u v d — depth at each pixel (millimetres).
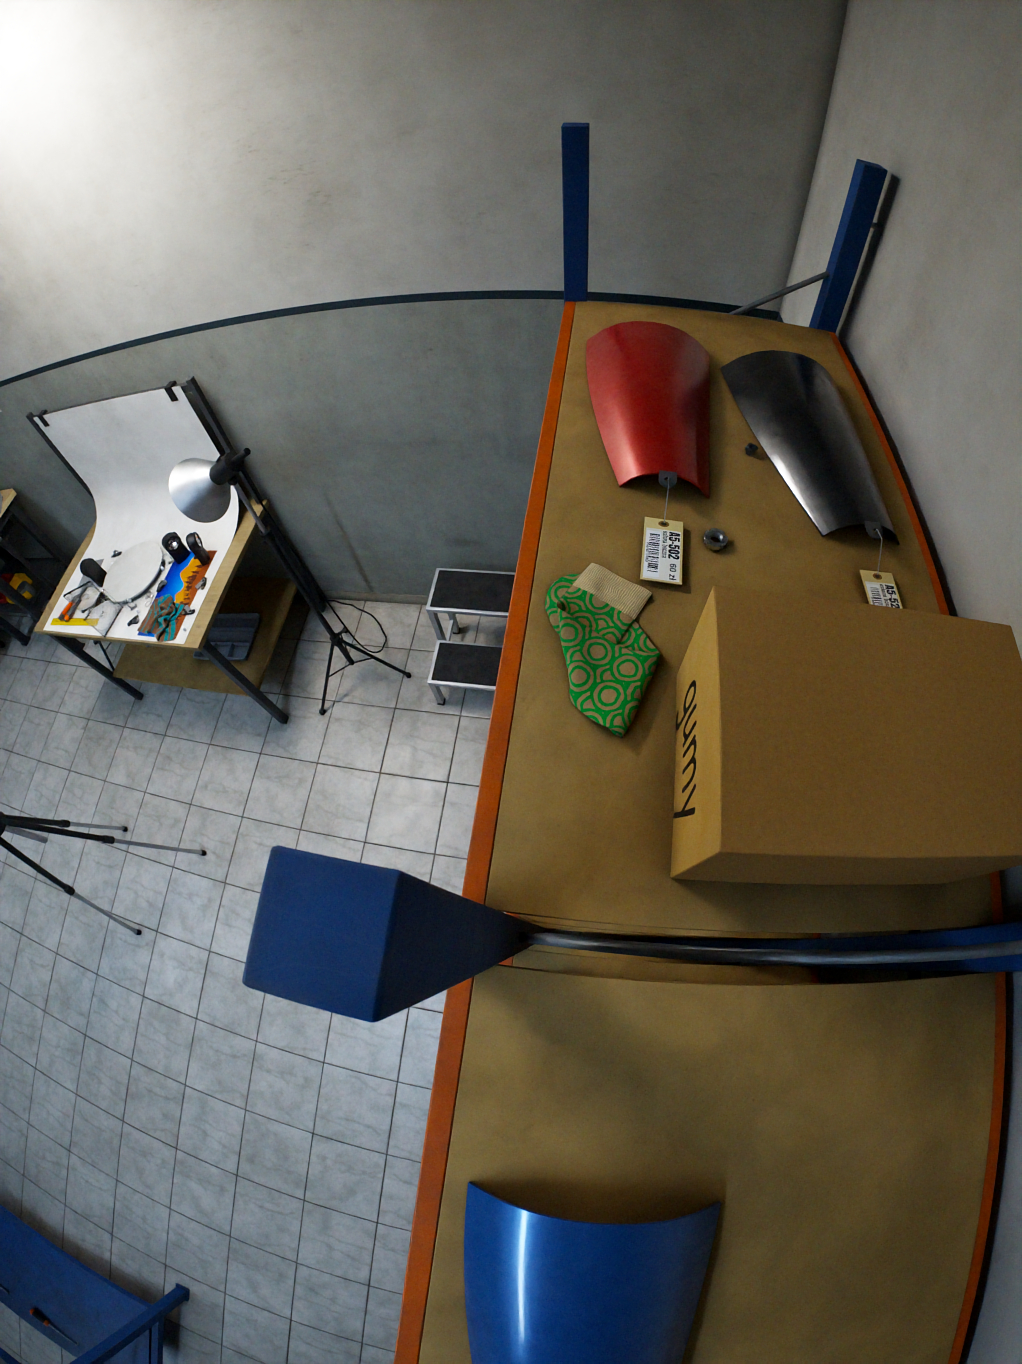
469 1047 349
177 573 1839
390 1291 1228
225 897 1983
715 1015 349
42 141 717
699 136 795
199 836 2109
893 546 543
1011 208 327
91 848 2081
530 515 582
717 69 661
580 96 758
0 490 2027
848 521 530
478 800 440
